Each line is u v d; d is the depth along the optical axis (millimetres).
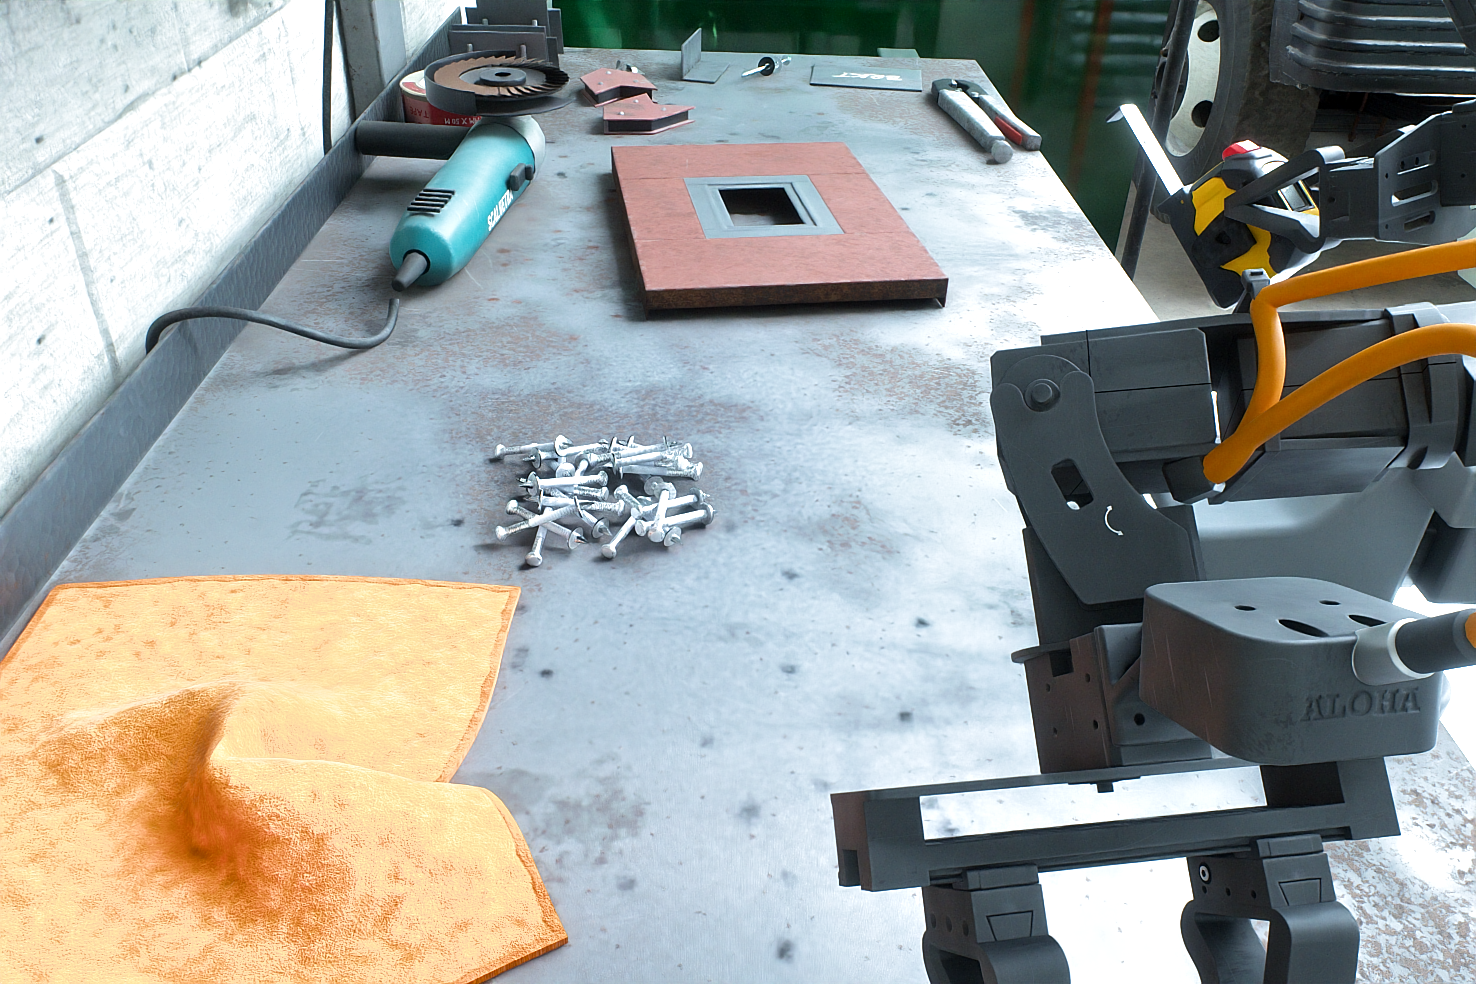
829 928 421
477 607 557
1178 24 1625
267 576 572
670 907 427
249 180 920
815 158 1067
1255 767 493
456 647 533
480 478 657
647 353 789
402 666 522
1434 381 305
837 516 637
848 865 315
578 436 698
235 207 894
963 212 1032
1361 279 289
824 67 1423
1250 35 2931
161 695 482
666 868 441
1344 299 3031
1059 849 301
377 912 411
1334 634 226
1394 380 316
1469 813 475
